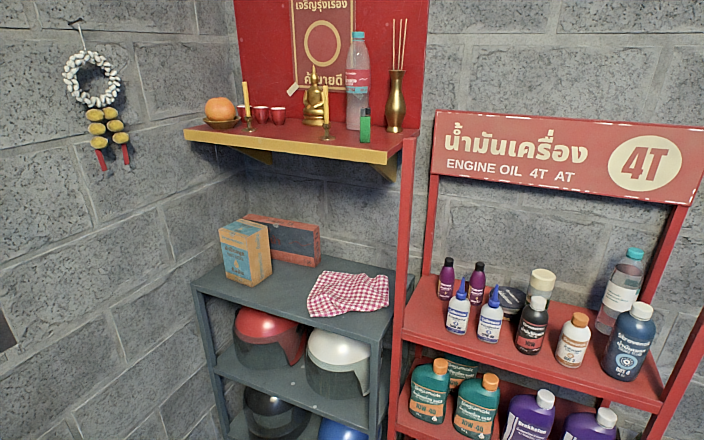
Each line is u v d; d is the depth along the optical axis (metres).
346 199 1.215
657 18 0.758
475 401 0.984
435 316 0.992
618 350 0.782
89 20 0.795
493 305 0.863
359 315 1.024
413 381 1.055
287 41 1.077
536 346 0.852
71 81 0.754
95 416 0.963
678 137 0.785
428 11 0.911
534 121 0.880
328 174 1.207
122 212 0.935
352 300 1.065
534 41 0.856
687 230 0.879
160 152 1.006
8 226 0.726
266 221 1.250
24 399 0.805
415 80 0.978
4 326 0.752
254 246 1.106
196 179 1.136
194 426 1.320
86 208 0.854
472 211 1.064
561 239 0.998
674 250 0.903
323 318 1.012
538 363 0.846
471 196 1.048
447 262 1.009
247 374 1.267
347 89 0.967
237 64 1.185
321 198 1.254
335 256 1.324
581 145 0.861
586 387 0.793
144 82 0.931
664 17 0.753
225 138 0.966
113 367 0.986
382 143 0.873
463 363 1.109
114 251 0.934
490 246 1.083
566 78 0.857
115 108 0.875
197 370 1.285
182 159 1.076
